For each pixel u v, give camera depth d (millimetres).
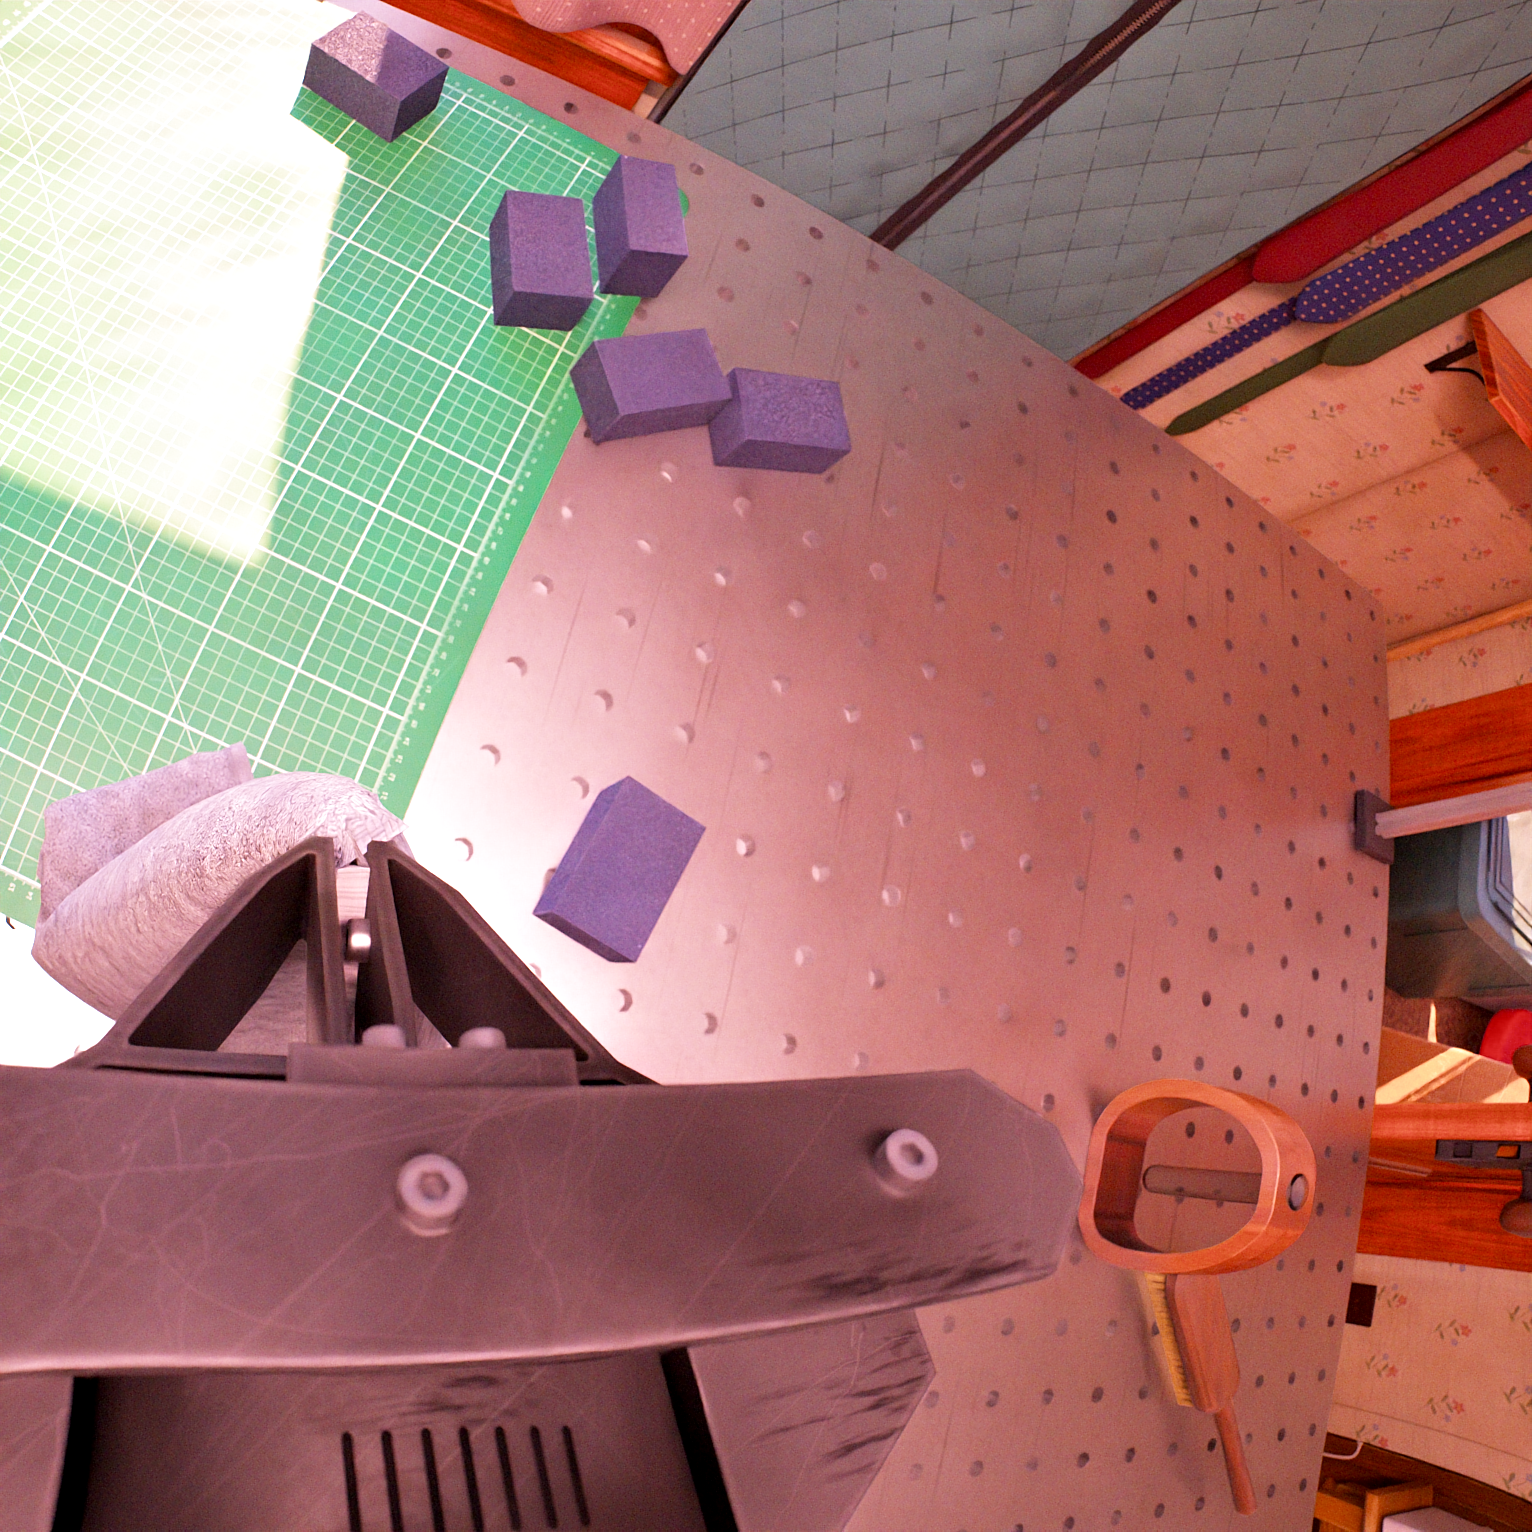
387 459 540
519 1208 68
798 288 712
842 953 622
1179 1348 667
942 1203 82
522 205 568
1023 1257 80
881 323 745
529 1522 64
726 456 634
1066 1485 625
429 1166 65
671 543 620
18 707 422
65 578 443
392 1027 79
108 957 302
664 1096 80
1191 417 1355
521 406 586
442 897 126
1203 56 755
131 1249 54
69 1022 411
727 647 625
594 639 584
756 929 598
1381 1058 2078
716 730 610
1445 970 2080
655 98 1065
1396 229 991
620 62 971
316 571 511
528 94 634
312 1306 57
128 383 472
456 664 540
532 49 990
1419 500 1425
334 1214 62
